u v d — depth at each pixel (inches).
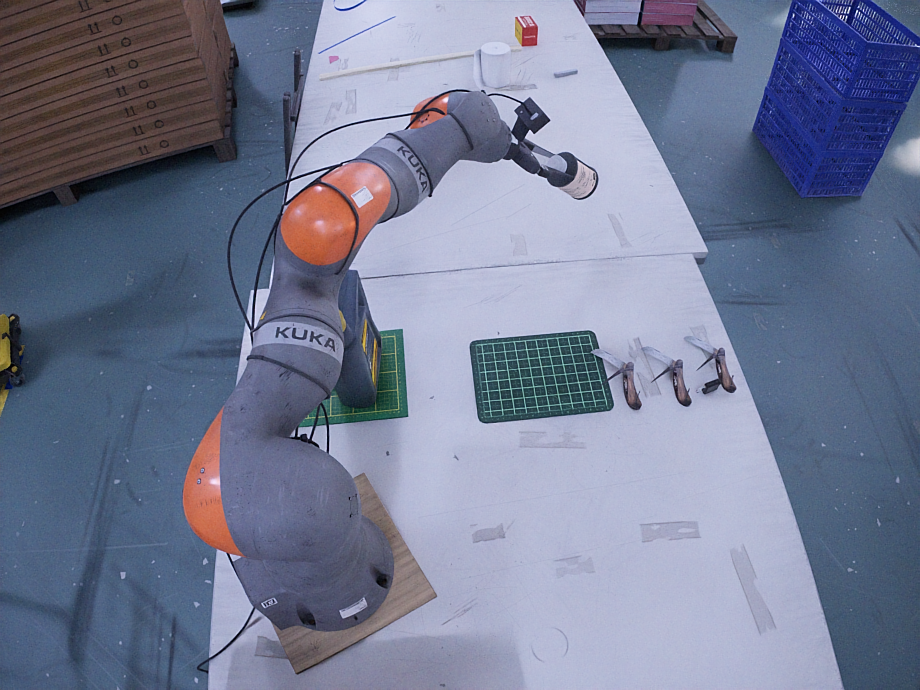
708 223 104.64
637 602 40.89
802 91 101.28
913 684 56.88
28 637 63.87
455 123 41.37
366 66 85.84
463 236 63.52
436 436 49.67
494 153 47.05
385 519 45.15
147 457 80.13
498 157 47.78
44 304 98.79
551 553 43.47
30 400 86.25
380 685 38.10
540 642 39.59
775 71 108.74
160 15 92.06
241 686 37.90
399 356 54.44
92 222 111.74
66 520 74.13
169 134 111.49
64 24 86.90
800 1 96.65
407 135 40.49
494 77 79.97
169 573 70.14
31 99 94.96
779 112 110.81
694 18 147.17
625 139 73.48
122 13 89.27
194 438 81.89
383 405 51.45
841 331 89.29
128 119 105.95
